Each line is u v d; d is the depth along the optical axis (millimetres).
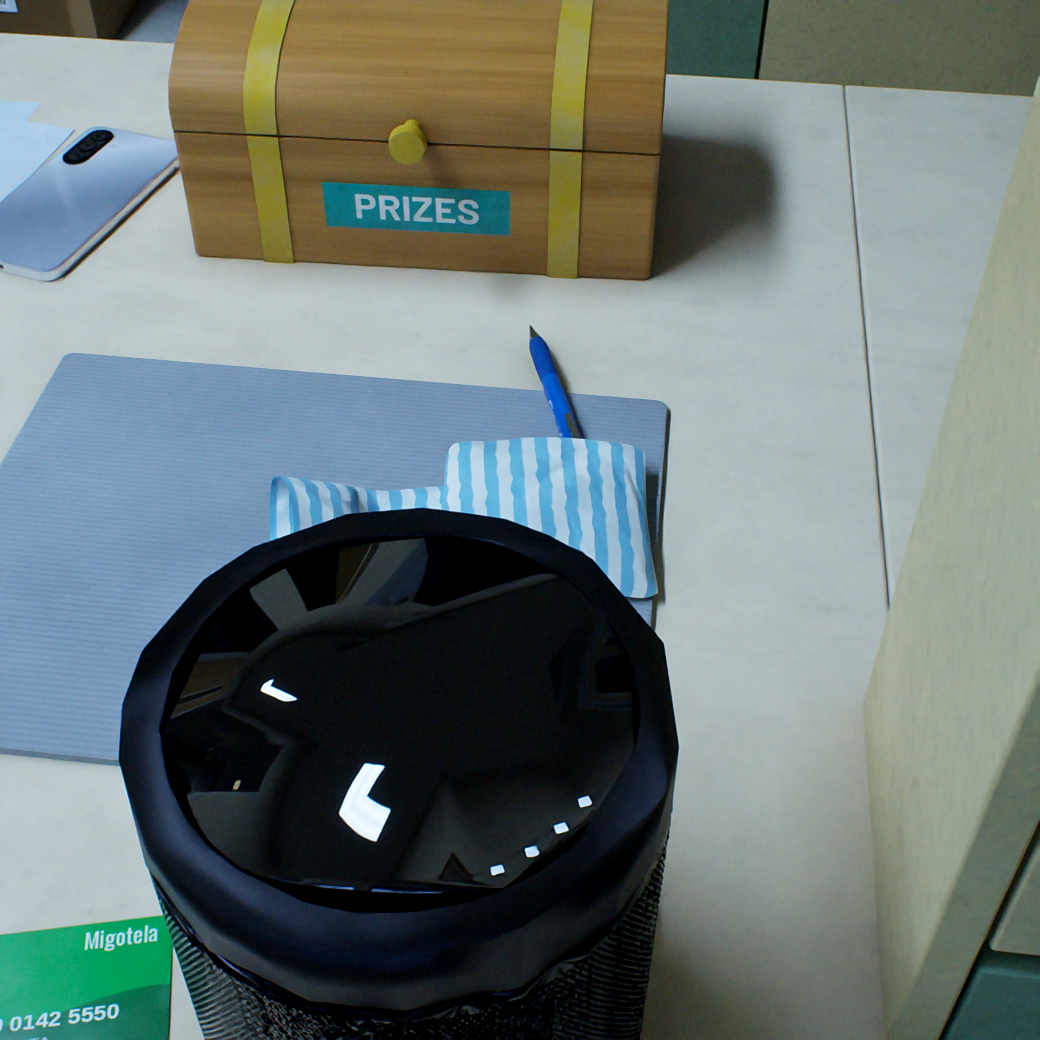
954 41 2131
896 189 925
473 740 382
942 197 918
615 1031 419
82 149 940
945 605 472
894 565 679
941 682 468
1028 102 1011
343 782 368
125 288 841
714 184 929
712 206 909
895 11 2111
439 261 852
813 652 640
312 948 327
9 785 586
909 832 497
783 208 908
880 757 565
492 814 360
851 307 831
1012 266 423
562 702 386
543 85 782
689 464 731
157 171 923
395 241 844
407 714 389
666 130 980
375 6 816
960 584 453
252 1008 363
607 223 823
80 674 623
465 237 838
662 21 804
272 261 861
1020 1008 477
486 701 391
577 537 657
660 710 377
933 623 488
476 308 828
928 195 920
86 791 584
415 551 421
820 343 805
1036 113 411
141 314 823
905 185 929
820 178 935
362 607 410
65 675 623
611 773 364
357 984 337
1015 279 418
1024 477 388
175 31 2492
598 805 356
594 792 360
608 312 826
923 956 463
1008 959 466
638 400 762
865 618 655
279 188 825
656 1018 514
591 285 846
